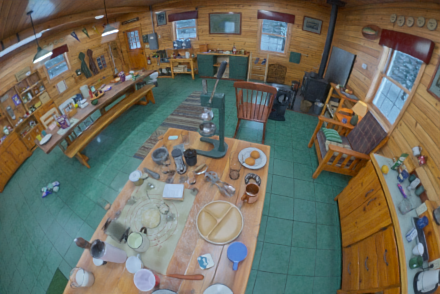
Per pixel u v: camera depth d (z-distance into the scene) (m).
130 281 0.502
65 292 0.347
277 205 1.728
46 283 0.694
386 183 0.834
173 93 3.986
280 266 1.218
